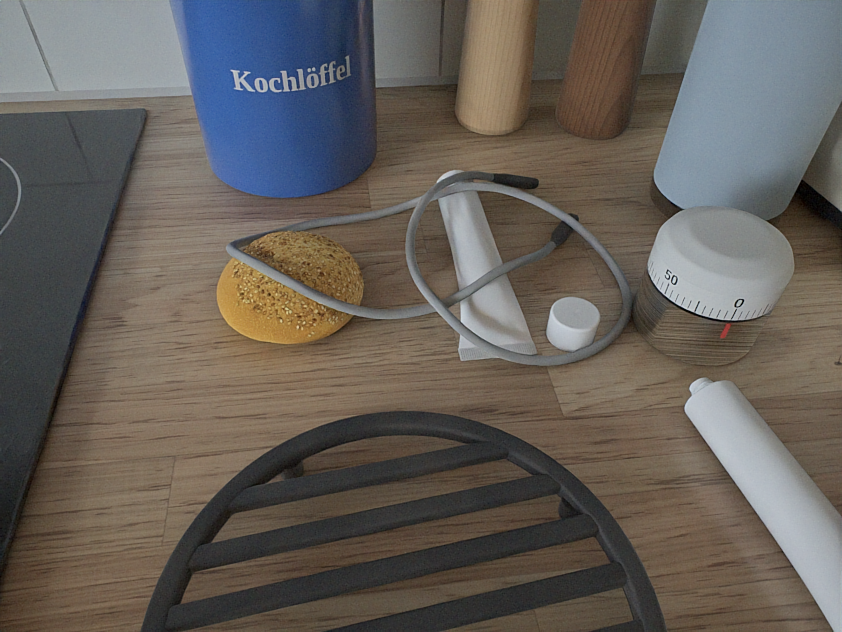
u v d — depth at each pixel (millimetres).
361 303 362
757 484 266
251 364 330
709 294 300
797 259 394
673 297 314
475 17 440
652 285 326
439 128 495
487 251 358
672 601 251
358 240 400
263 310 321
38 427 295
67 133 469
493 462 292
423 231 407
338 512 274
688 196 387
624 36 434
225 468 288
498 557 248
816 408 316
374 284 373
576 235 407
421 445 298
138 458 291
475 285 339
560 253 394
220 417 307
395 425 284
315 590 234
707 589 254
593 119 474
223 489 261
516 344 341
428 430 285
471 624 244
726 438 280
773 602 252
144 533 267
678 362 335
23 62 496
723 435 282
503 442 278
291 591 234
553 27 528
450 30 519
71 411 308
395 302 363
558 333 334
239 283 328
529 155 470
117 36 491
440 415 288
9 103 509
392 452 295
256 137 396
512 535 250
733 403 286
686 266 302
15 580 253
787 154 353
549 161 465
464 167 458
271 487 262
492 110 474
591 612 248
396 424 284
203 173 448
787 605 251
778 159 355
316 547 263
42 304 349
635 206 429
